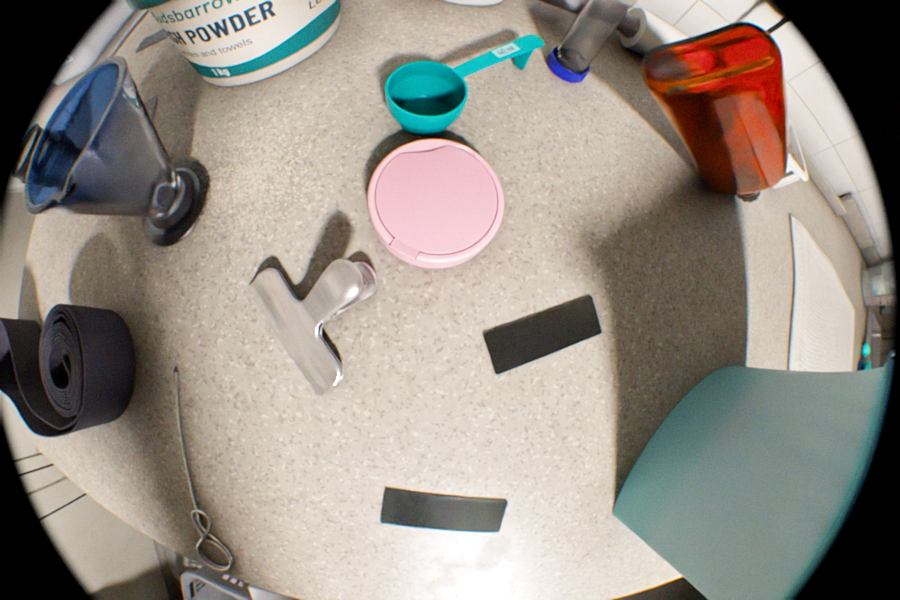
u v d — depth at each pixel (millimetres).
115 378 135
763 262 233
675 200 216
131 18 159
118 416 148
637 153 214
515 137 200
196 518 155
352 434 175
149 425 155
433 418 181
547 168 201
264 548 160
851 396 85
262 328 172
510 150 199
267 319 172
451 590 174
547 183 200
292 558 162
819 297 254
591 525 189
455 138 195
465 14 206
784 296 238
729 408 164
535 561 183
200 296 168
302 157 181
